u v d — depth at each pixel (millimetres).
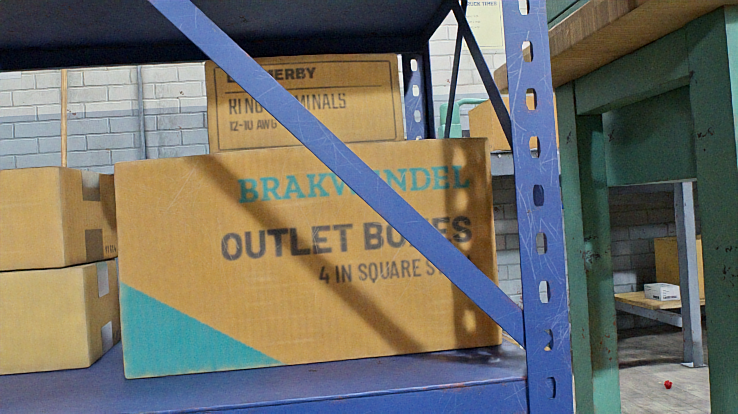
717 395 602
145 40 878
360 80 666
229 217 585
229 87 657
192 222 581
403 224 492
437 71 3051
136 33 843
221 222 584
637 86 716
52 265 623
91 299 652
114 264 765
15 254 621
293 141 660
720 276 589
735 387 575
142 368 571
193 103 2918
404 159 606
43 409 488
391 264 603
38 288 621
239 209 586
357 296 598
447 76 3056
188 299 578
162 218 577
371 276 600
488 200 616
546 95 504
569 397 502
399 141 607
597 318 874
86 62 892
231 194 585
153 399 502
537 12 505
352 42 936
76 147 2855
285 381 535
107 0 712
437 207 610
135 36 856
